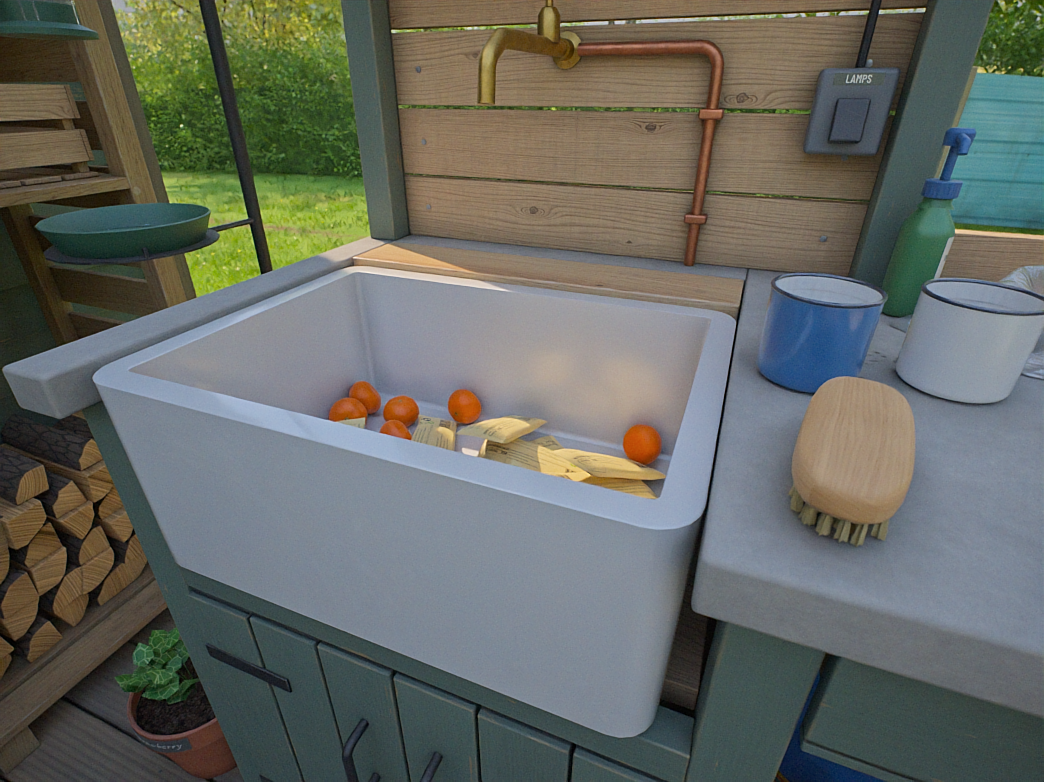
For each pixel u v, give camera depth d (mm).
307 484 446
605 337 705
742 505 336
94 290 1265
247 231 6234
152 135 10867
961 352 428
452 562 421
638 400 726
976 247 676
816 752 377
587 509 348
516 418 743
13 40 1021
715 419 444
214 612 641
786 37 655
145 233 683
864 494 278
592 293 717
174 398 473
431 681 538
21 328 1329
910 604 272
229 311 654
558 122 794
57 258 686
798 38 651
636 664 399
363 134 862
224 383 628
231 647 666
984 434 407
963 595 277
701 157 727
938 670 274
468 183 887
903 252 591
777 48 663
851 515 282
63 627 1208
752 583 293
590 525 350
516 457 684
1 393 1315
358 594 494
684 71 709
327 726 665
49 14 597
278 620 602
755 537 312
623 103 751
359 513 437
